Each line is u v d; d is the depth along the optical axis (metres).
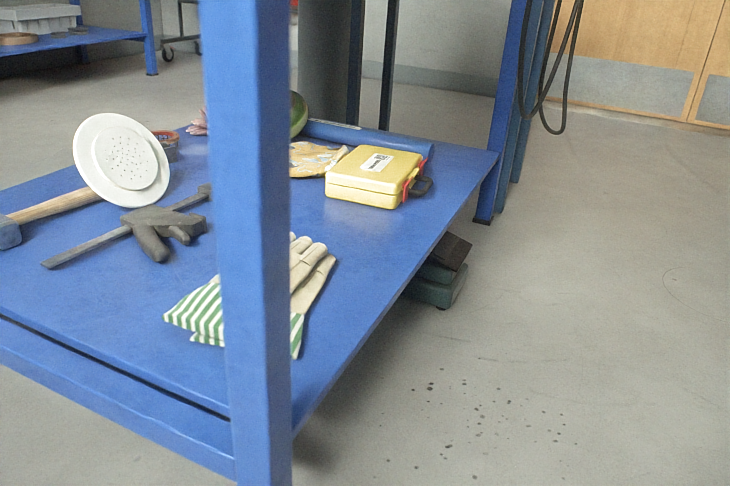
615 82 2.613
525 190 1.632
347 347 0.614
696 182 1.805
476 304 1.064
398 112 2.383
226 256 0.375
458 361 0.907
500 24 2.624
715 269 1.253
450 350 0.932
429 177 1.050
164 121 2.057
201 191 0.944
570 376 0.888
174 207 0.882
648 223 1.469
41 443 0.701
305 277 0.699
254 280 0.373
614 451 0.749
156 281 0.710
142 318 0.637
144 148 0.931
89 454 0.692
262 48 0.303
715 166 1.985
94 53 3.053
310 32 1.540
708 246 1.363
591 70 2.637
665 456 0.745
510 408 0.815
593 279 1.178
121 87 2.523
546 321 1.025
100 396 0.544
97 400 0.550
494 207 1.467
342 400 0.811
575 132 2.276
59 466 0.672
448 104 2.582
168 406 0.536
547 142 2.111
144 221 0.809
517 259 1.239
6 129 1.875
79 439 0.713
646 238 1.382
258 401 0.429
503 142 1.288
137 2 3.244
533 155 1.949
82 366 0.578
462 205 1.007
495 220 1.424
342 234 0.863
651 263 1.261
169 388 0.552
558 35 2.636
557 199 1.583
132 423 0.538
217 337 0.584
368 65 2.997
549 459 0.732
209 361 0.578
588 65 2.633
